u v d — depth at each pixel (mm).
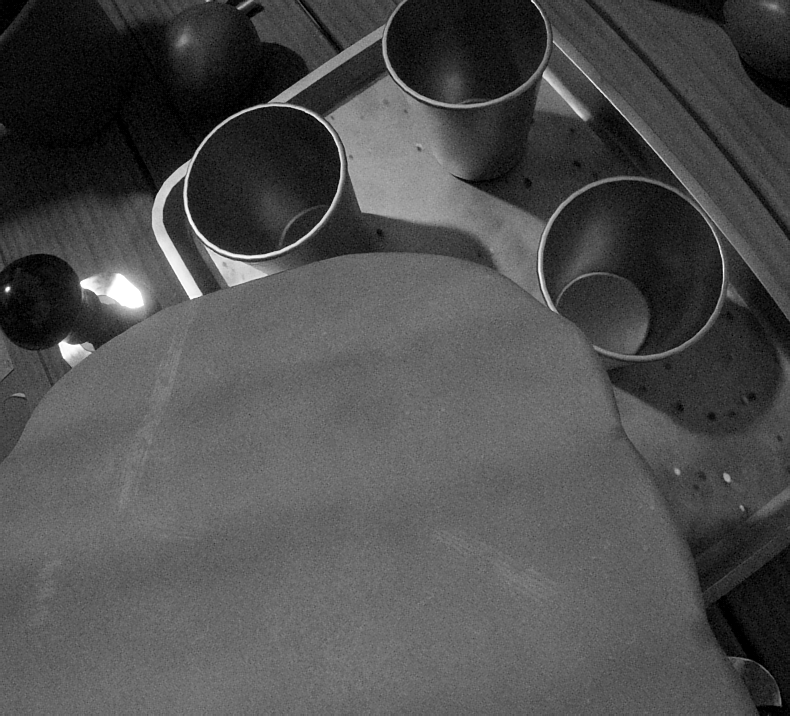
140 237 383
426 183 353
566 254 287
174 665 61
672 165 310
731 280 313
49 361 383
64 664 63
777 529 282
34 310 290
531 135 346
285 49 384
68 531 77
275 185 326
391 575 63
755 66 310
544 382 75
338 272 100
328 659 58
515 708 52
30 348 305
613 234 283
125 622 65
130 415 91
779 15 278
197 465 79
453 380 79
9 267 291
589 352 77
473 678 55
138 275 379
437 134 292
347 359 88
